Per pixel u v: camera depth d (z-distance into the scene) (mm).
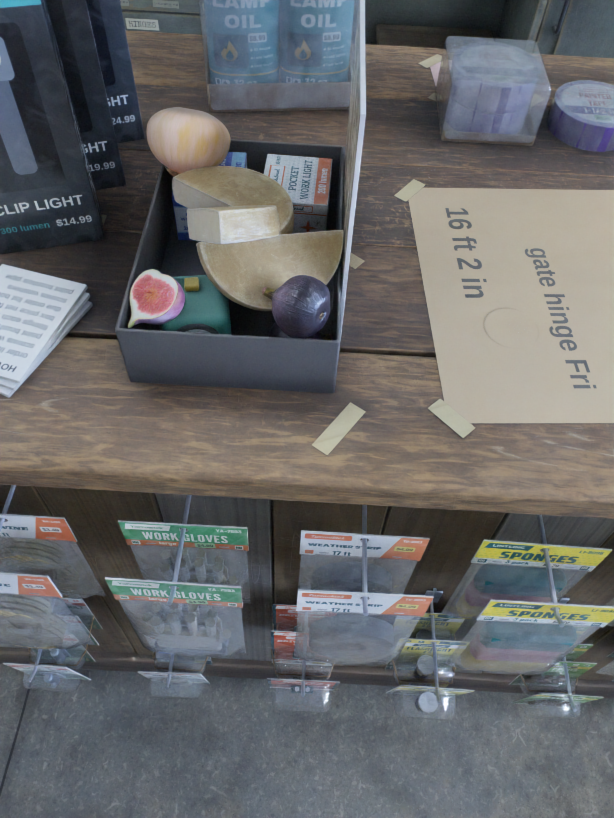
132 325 606
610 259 776
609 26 1798
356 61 597
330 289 726
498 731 1355
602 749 1342
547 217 817
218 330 635
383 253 770
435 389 657
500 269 760
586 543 826
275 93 912
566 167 880
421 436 624
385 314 714
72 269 737
